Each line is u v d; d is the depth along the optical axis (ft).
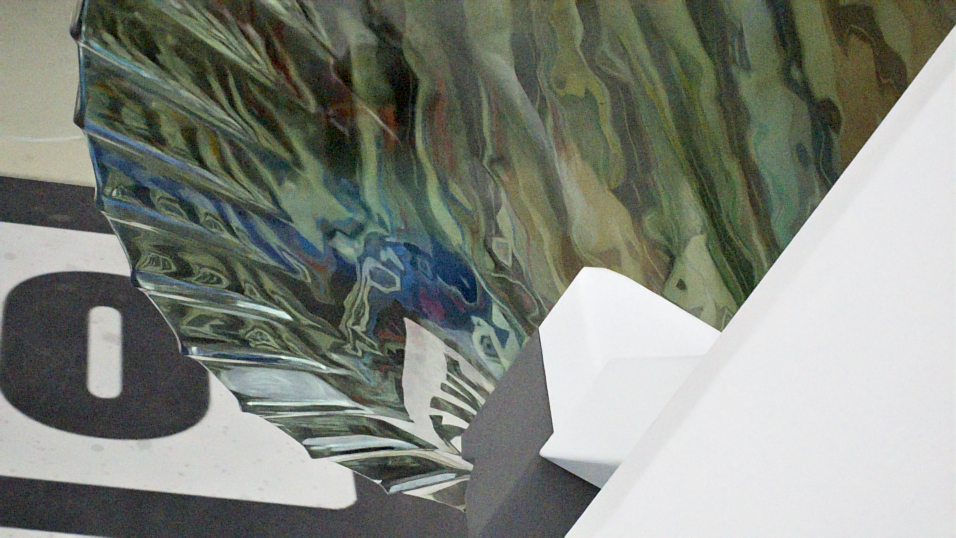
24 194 3.906
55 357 3.469
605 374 0.471
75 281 3.681
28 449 3.241
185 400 3.435
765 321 0.337
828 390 0.310
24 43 2.068
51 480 3.185
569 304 0.513
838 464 0.298
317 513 3.243
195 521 3.168
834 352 0.314
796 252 0.344
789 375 0.322
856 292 0.317
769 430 0.319
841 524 0.290
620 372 0.463
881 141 0.338
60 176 2.130
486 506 0.497
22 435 3.268
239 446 3.354
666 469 0.342
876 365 0.302
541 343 0.517
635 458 0.360
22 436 3.266
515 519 0.491
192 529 3.150
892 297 0.307
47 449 3.250
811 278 0.331
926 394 0.287
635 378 0.452
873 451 0.292
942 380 0.285
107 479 3.215
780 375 0.325
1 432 3.264
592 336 0.492
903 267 0.309
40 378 3.409
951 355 0.286
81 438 3.291
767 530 0.306
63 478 3.195
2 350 3.457
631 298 0.523
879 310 0.309
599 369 0.479
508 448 0.502
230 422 3.406
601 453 0.445
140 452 3.290
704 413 0.340
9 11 2.052
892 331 0.303
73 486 3.183
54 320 3.563
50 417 3.323
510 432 0.506
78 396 3.387
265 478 3.295
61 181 2.134
